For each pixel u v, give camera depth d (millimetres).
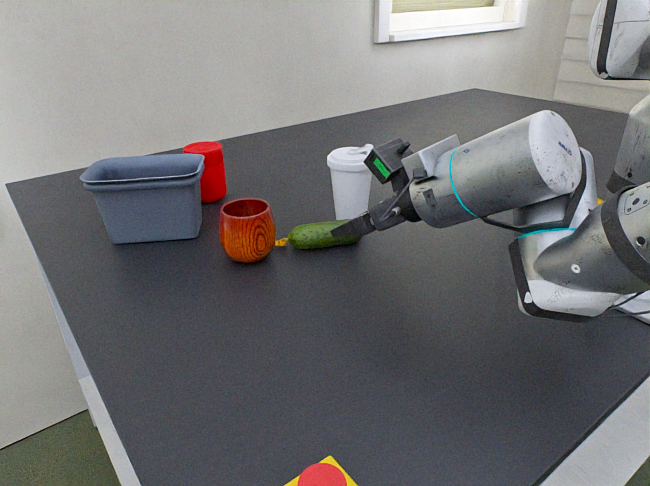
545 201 590
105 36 1316
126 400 575
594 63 648
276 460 499
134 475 1206
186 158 961
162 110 1483
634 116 669
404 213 696
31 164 1320
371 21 1841
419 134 1561
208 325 700
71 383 1631
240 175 1255
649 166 657
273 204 1084
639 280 473
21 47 1212
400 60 2004
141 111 1446
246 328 692
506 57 2431
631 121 675
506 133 549
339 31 1770
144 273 832
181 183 861
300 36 1680
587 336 662
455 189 598
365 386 588
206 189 1069
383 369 613
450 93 2127
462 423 536
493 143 558
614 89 2573
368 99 1975
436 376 600
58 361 1574
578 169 548
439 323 694
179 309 736
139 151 1486
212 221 1011
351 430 530
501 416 543
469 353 636
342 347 652
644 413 1346
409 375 603
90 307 746
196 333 684
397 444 513
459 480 474
